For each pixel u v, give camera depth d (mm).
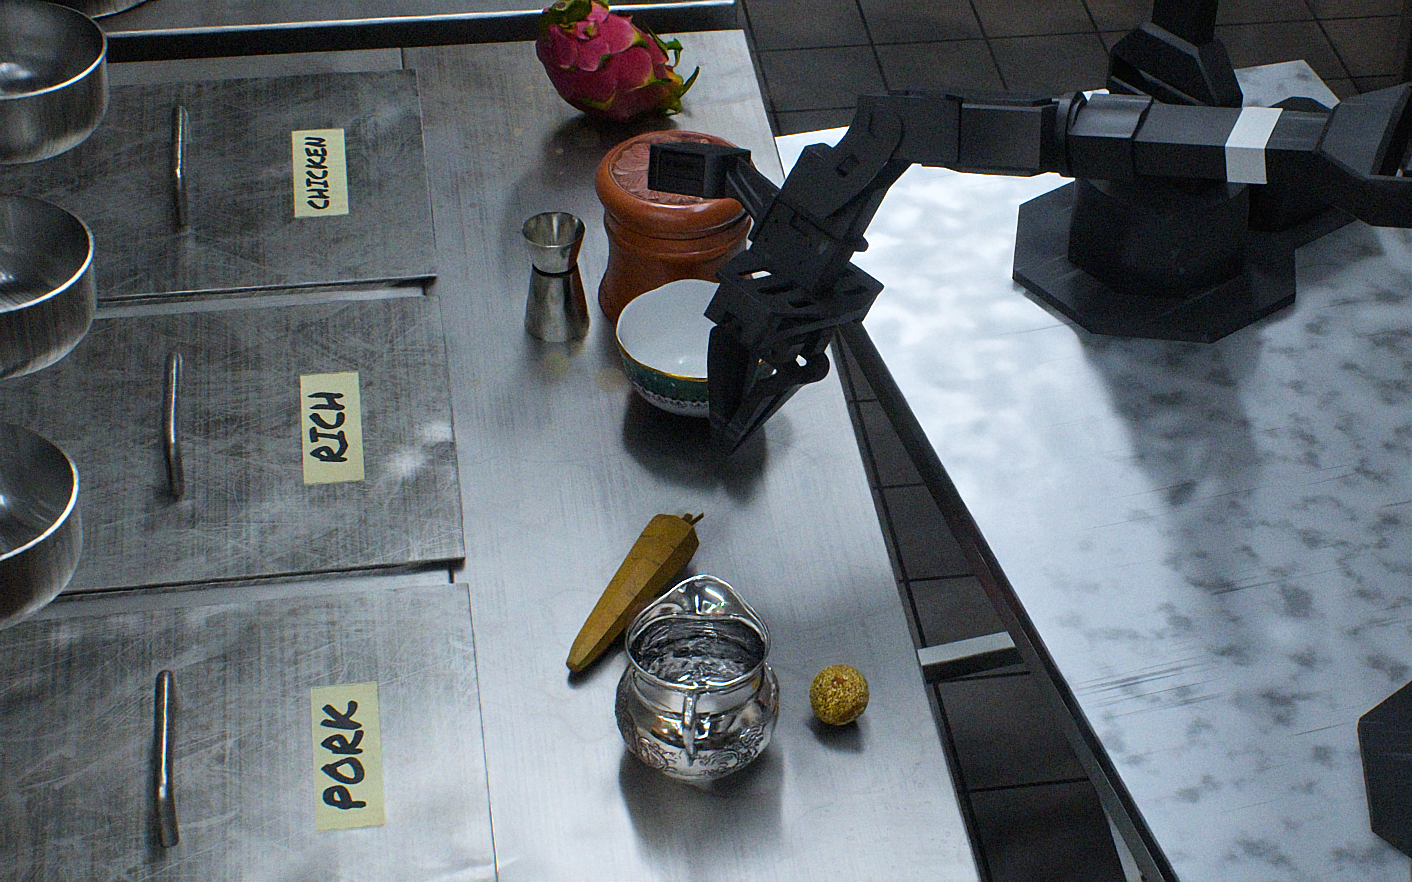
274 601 1602
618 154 1815
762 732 1500
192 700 1537
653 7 2165
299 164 1954
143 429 1718
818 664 1593
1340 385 1988
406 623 1593
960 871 1474
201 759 1502
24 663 1553
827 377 1804
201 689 1544
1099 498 1876
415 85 2043
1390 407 1970
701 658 1558
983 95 1516
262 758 1505
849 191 1543
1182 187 2022
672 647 1548
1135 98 1521
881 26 3748
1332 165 1442
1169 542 1844
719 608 1526
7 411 1726
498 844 1474
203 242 1876
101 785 1484
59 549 1264
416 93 2034
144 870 1439
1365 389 1985
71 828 1459
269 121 1996
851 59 3678
